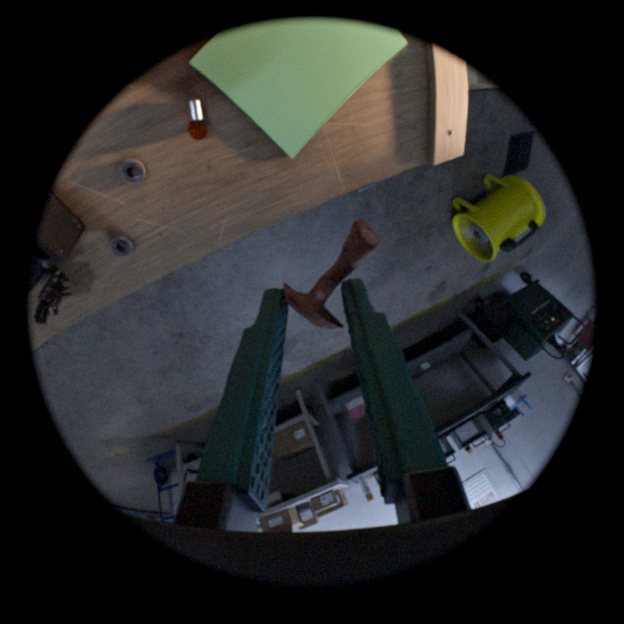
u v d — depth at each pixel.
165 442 2.313
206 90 0.255
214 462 0.058
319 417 2.834
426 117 0.364
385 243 1.543
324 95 0.293
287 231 1.248
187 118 0.268
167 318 1.341
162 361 1.548
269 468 0.070
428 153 0.408
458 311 2.523
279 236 1.251
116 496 3.106
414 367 2.520
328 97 0.296
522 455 2.045
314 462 2.542
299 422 2.401
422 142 0.393
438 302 2.295
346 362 2.445
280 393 2.399
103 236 0.319
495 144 1.300
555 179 1.708
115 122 0.238
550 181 1.702
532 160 1.481
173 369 1.636
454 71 0.304
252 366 0.084
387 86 0.316
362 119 0.339
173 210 0.335
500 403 2.119
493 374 2.620
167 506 4.197
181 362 1.617
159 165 0.291
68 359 1.258
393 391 0.069
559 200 1.931
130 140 0.259
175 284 1.221
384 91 0.320
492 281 2.434
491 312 2.392
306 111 0.300
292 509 1.926
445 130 0.371
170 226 0.348
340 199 1.231
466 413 1.877
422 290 2.056
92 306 0.380
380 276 1.741
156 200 0.317
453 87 0.323
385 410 0.065
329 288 0.123
